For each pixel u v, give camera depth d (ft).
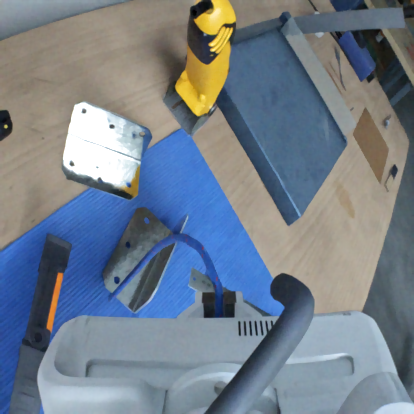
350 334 0.599
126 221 1.625
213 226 1.910
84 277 1.421
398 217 10.269
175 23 2.371
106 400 0.453
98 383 0.468
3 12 1.459
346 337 0.593
